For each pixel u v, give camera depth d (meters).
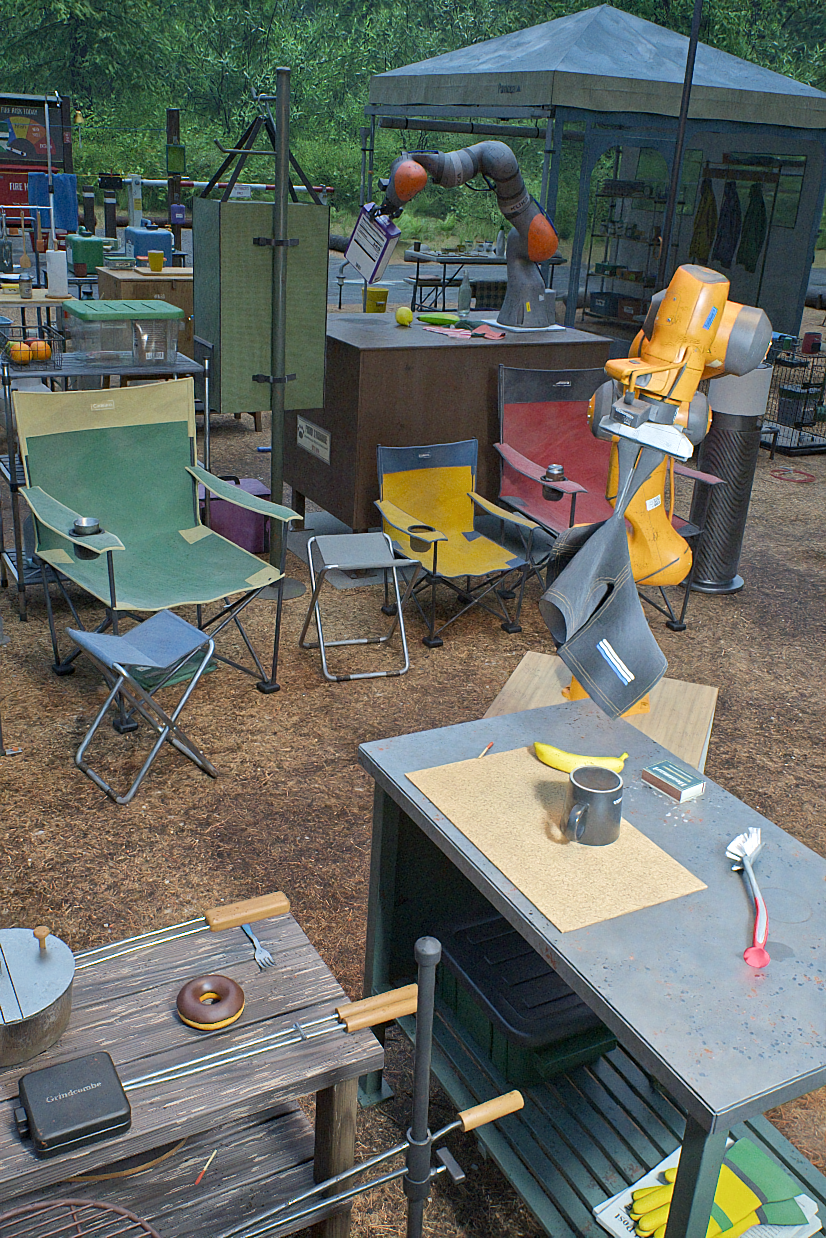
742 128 9.534
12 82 23.724
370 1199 2.033
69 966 1.735
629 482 1.696
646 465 1.677
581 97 8.723
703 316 1.581
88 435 3.865
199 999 1.777
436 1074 1.955
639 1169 1.796
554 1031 1.875
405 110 10.313
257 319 4.328
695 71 9.676
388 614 4.522
